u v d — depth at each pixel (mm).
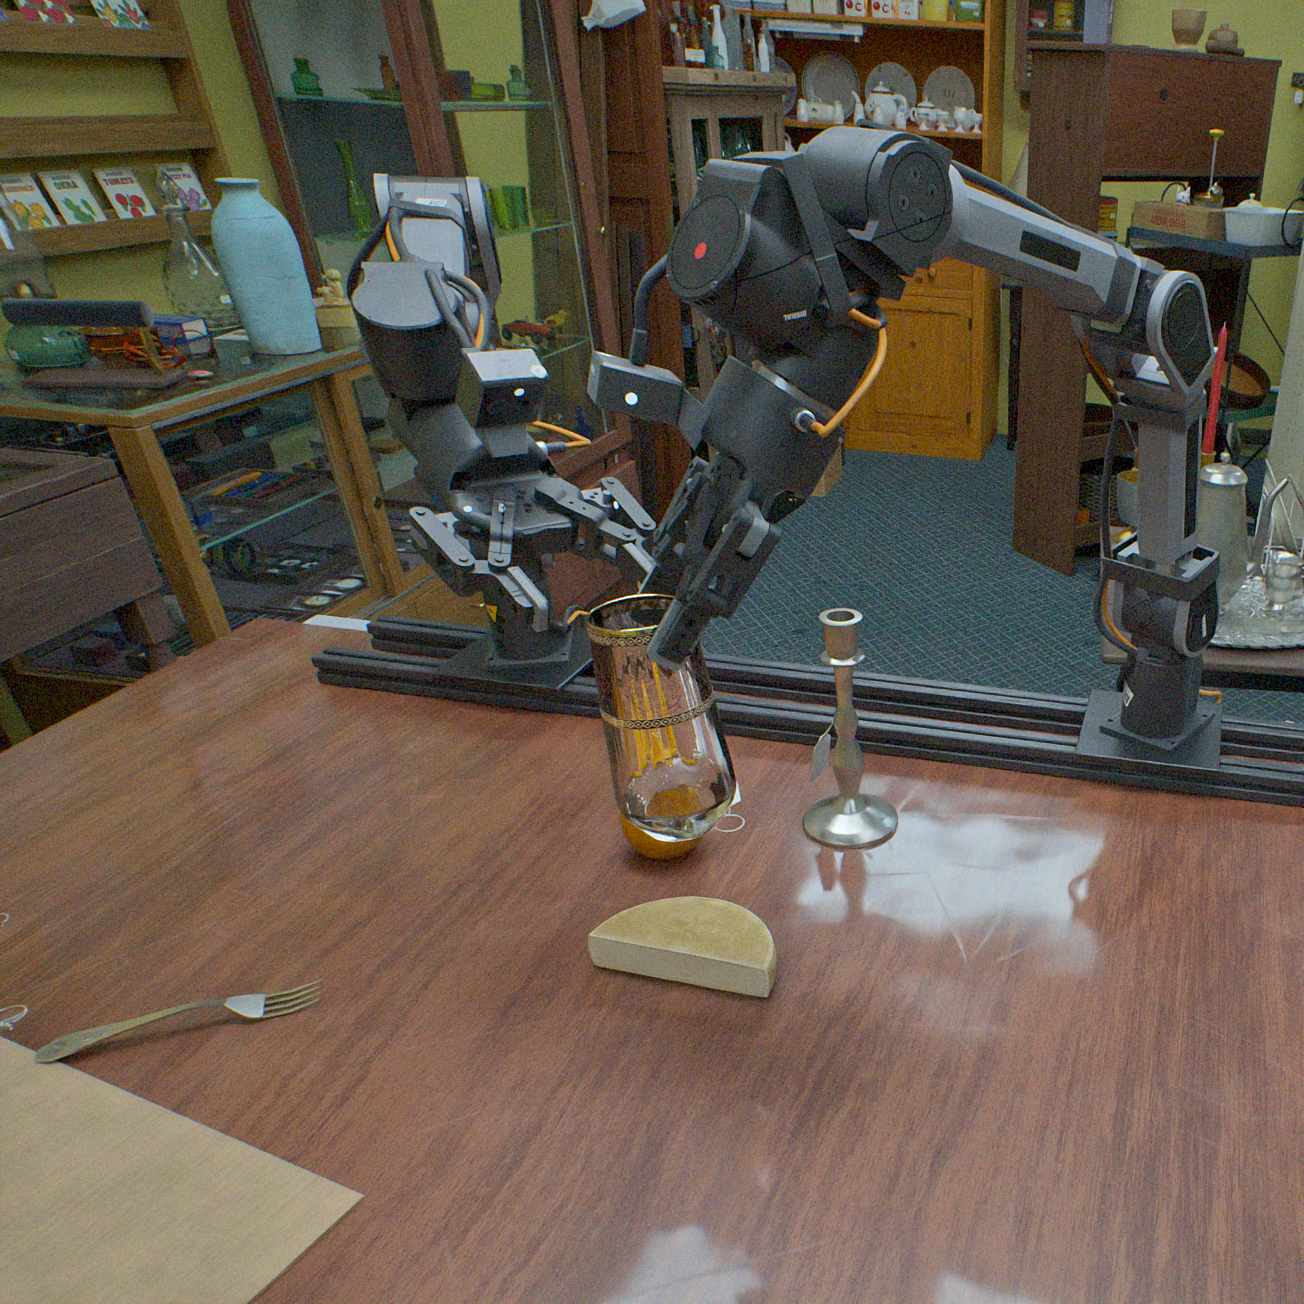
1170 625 1002
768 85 4035
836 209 597
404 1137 685
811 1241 639
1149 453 924
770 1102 723
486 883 898
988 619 3547
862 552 3985
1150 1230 657
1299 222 3108
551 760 1060
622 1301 602
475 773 1034
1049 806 1039
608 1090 724
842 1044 770
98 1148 662
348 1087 715
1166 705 1055
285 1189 645
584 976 813
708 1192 663
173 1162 657
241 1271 601
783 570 3801
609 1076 734
